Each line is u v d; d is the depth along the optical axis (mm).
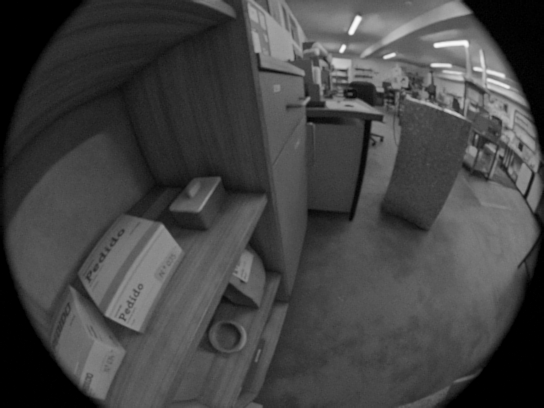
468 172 1303
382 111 4457
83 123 158
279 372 445
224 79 184
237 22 127
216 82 189
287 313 683
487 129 699
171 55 167
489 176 1047
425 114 583
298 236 700
